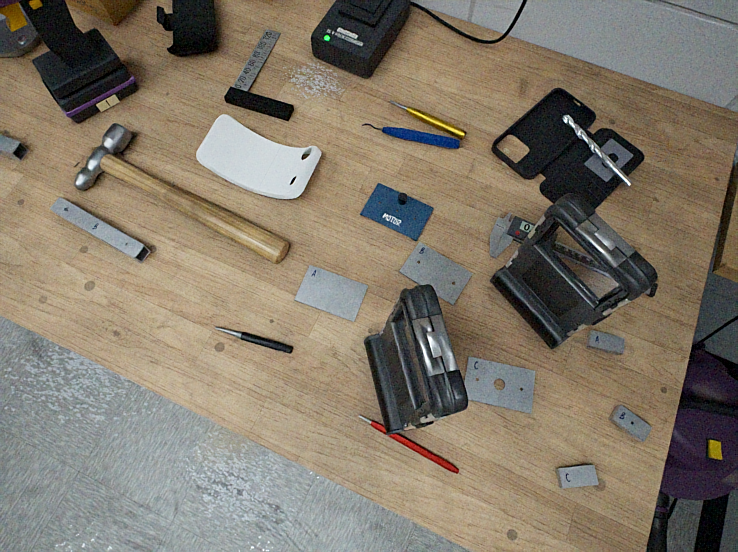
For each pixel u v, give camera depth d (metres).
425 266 0.628
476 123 0.709
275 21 0.776
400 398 0.507
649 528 0.527
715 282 1.103
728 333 1.268
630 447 0.555
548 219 0.453
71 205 0.639
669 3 0.631
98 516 1.339
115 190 0.669
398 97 0.725
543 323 0.569
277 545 1.315
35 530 1.326
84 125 0.706
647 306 0.613
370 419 0.565
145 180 0.649
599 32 0.705
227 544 1.316
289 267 0.631
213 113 0.714
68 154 0.689
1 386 1.459
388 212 0.654
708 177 0.679
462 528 0.526
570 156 0.689
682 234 0.648
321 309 0.608
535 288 0.557
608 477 0.544
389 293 0.619
